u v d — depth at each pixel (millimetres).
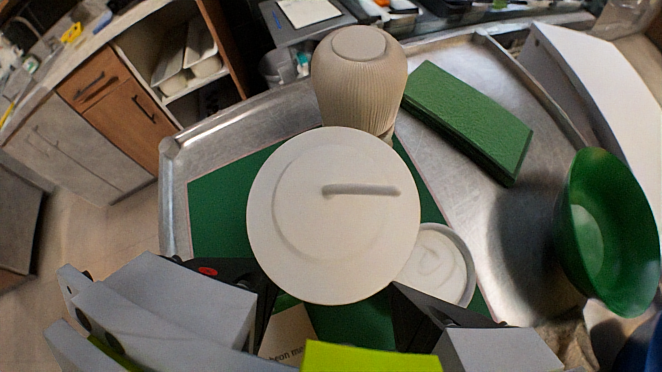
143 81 779
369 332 168
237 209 231
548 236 177
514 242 182
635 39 1697
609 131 301
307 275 61
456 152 234
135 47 743
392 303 111
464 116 234
